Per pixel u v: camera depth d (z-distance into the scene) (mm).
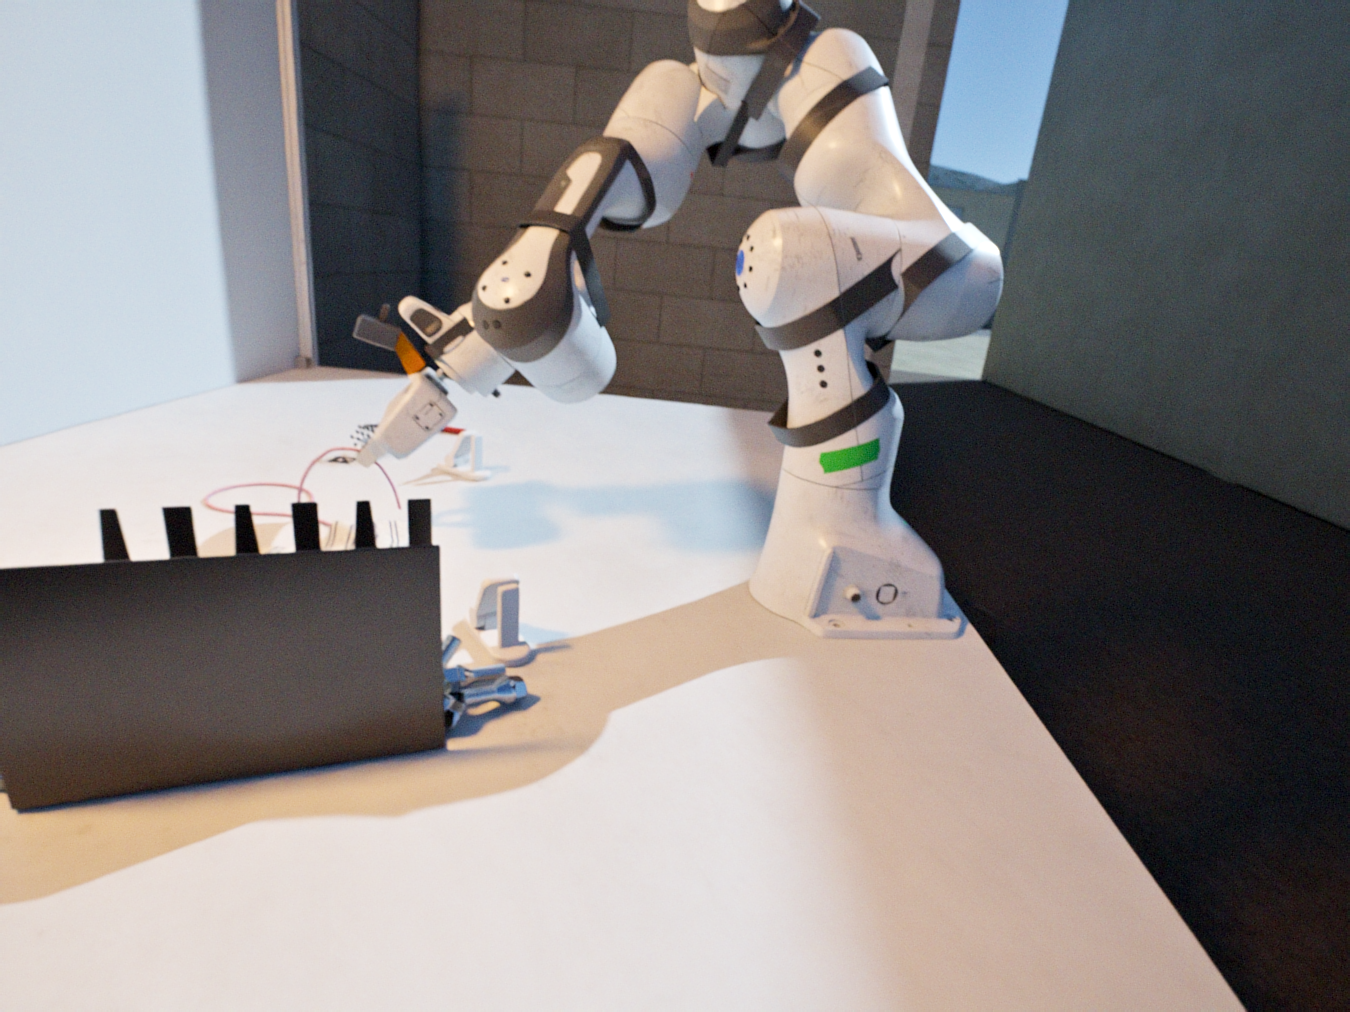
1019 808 485
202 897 360
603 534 884
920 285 607
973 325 661
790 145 687
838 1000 343
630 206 737
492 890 383
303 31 1859
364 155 2288
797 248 593
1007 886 420
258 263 1509
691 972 350
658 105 753
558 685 570
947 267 611
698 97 778
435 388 740
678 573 797
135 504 829
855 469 670
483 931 359
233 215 1410
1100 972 370
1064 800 497
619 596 729
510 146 2738
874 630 694
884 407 655
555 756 490
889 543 697
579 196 676
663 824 441
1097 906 411
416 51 2606
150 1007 306
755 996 341
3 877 356
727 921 379
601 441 1315
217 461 1003
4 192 934
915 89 2647
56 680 378
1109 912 408
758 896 396
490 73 2652
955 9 2554
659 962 353
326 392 1484
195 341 1345
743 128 802
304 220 1611
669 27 2591
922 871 425
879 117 664
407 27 2504
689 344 2990
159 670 396
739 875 409
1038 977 364
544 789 459
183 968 325
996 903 407
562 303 638
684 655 633
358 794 438
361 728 454
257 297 1520
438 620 447
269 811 418
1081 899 415
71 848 378
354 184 2242
